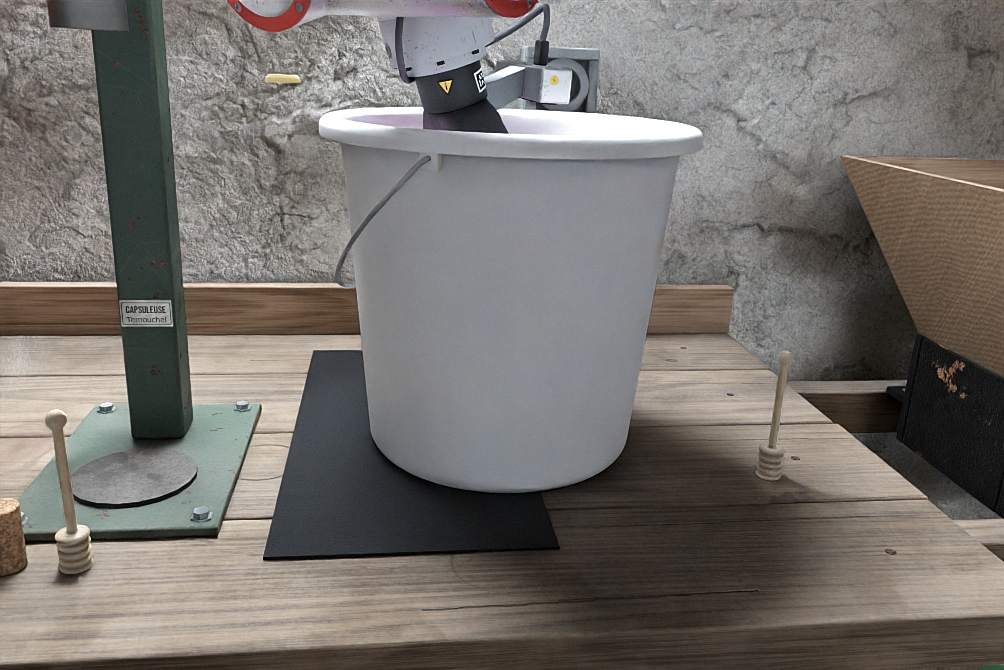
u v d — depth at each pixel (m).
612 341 0.638
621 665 0.520
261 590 0.541
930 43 1.056
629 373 0.674
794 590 0.562
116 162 0.653
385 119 0.754
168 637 0.495
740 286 1.127
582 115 0.793
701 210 1.079
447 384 0.626
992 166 1.050
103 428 0.741
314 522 0.616
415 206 0.586
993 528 0.788
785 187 1.086
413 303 0.615
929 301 0.971
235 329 1.019
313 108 0.991
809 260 1.123
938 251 0.908
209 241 1.023
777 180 1.082
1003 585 0.577
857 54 1.051
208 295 1.003
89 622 0.505
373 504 0.643
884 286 1.148
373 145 0.570
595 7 0.994
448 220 0.579
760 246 1.112
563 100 0.633
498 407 0.625
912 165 1.036
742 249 1.112
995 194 0.774
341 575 0.560
